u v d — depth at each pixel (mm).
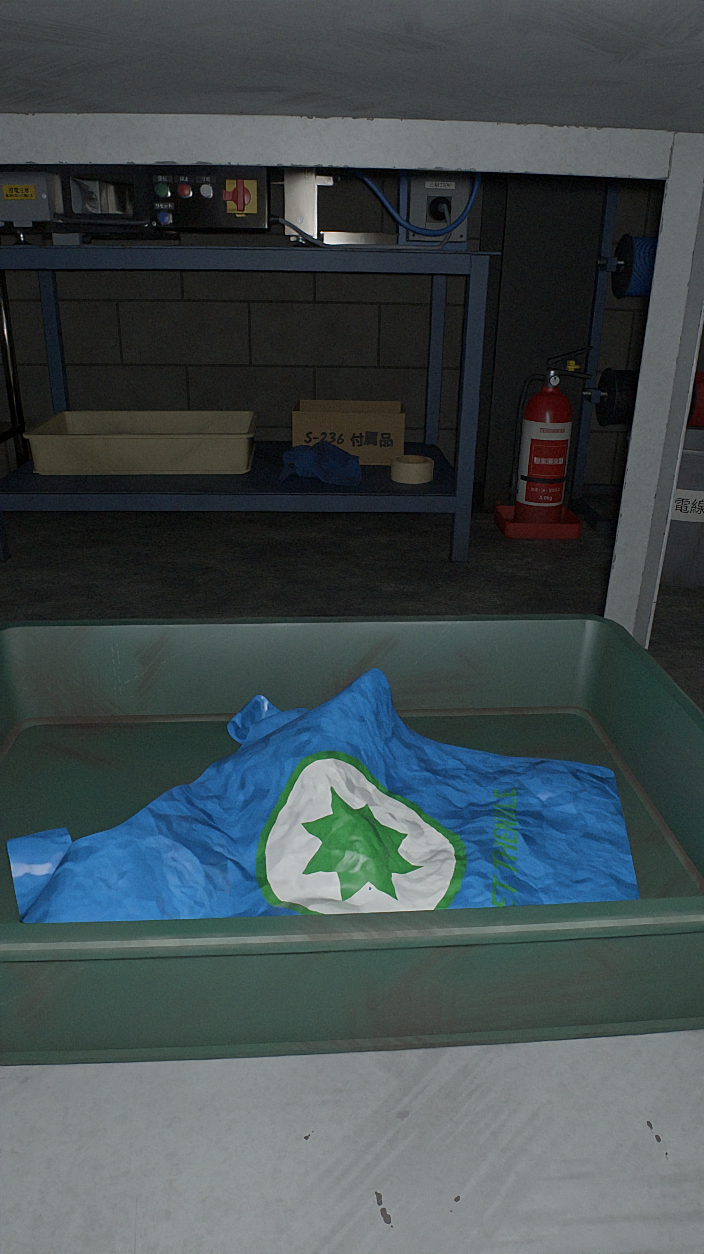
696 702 1377
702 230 749
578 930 401
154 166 1676
